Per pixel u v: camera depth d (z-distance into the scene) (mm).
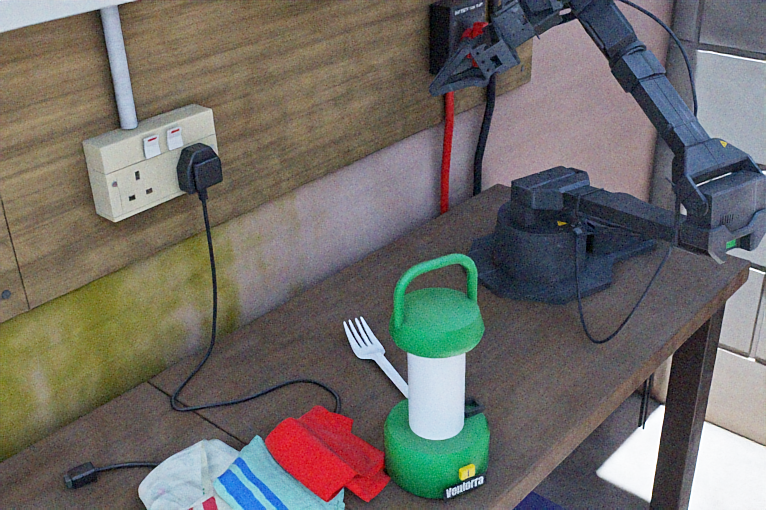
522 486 947
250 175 1152
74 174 961
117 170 959
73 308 1029
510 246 1261
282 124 1166
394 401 1057
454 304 860
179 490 902
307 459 919
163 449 996
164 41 994
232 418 1039
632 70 1034
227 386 1092
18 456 993
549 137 1720
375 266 1334
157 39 987
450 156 1454
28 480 960
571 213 1283
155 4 971
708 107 1972
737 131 1951
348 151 1279
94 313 1053
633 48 1043
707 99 1967
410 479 912
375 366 1118
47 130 922
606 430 2286
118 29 927
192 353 1191
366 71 1255
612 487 2111
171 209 1073
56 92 917
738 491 2088
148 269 1093
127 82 954
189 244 1130
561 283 1259
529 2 1092
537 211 1252
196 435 1015
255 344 1168
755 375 2154
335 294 1269
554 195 1200
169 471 920
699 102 1982
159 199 1012
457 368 876
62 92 922
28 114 901
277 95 1144
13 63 874
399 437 914
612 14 1031
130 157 965
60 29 899
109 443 1008
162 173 1003
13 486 952
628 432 2277
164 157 999
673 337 1161
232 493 873
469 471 898
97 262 1018
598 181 1934
